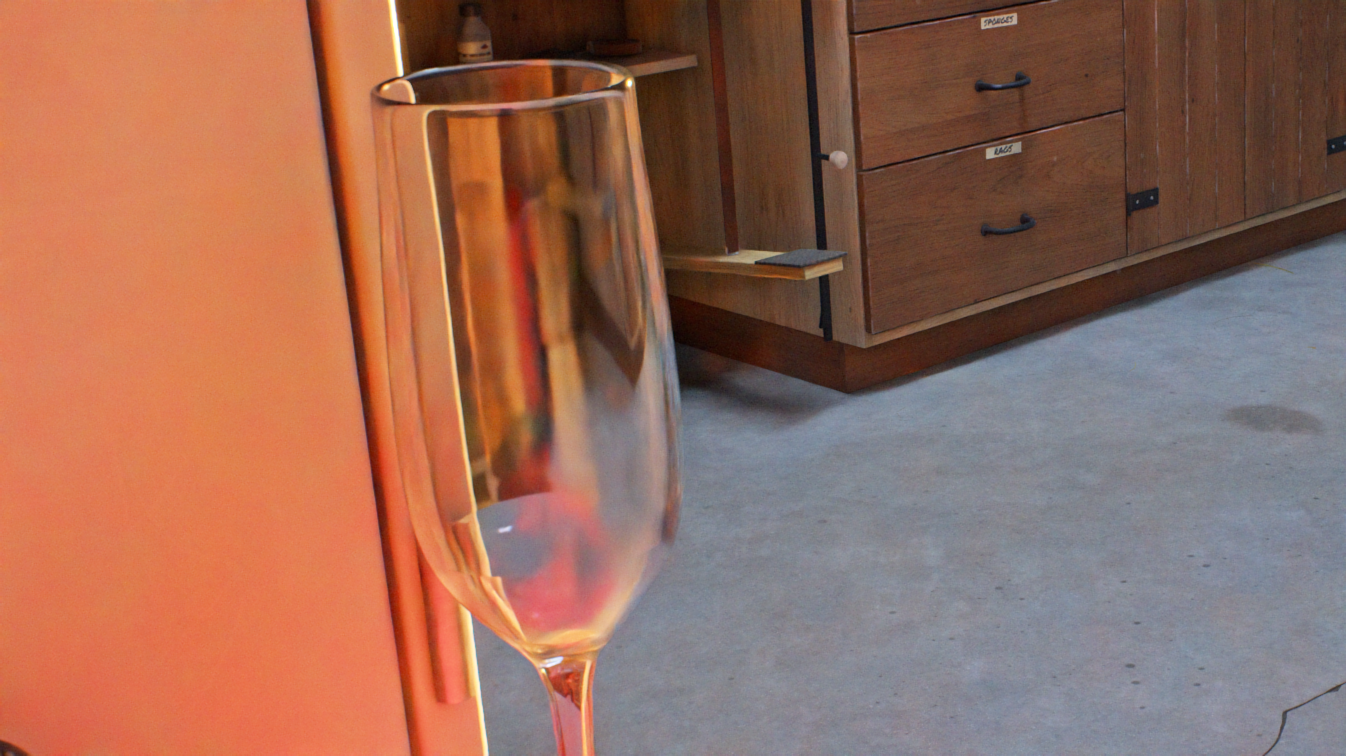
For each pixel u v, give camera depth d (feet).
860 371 12.060
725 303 12.586
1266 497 10.386
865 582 9.538
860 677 8.641
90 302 1.459
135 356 1.489
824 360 12.090
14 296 1.421
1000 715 8.298
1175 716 8.255
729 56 11.975
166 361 1.506
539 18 12.141
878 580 9.556
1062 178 12.606
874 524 10.182
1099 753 7.990
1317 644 8.826
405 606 1.696
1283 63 13.910
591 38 12.419
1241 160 13.798
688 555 9.880
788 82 11.683
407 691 1.726
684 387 12.206
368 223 1.601
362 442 1.632
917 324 12.079
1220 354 12.542
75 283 1.449
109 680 1.523
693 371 12.482
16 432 1.440
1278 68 13.882
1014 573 9.592
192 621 1.560
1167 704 8.351
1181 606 9.213
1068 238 12.751
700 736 8.195
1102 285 13.412
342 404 1.612
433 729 1.734
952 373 12.328
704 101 12.233
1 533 1.447
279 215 1.545
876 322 11.756
